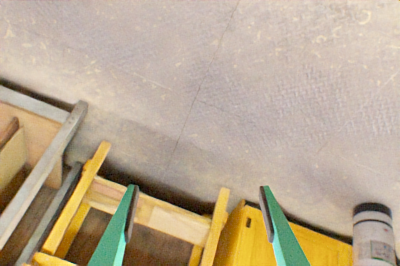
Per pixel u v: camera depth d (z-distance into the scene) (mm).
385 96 1400
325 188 1893
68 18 1493
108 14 1431
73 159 2282
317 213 2074
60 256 1973
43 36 1597
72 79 1752
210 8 1308
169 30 1418
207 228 1996
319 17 1236
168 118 1791
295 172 1858
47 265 1596
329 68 1370
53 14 1496
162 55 1515
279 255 149
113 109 1841
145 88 1679
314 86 1445
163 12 1366
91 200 2104
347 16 1210
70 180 2198
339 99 1462
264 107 1589
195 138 1852
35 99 1766
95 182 1951
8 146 1733
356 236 1817
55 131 1766
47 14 1503
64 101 1888
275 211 167
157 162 2087
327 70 1378
